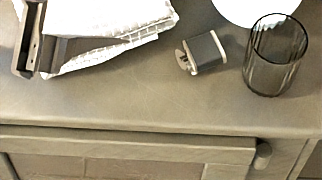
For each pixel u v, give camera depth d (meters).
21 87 0.938
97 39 0.623
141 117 0.926
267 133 0.929
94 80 0.944
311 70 0.956
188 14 0.984
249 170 1.119
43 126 0.972
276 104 0.937
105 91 0.938
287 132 0.926
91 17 0.901
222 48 0.935
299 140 1.002
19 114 0.924
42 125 0.938
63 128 0.972
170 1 0.991
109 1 0.915
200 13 0.985
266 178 1.150
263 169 1.113
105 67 0.951
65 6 0.906
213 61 0.930
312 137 0.936
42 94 0.934
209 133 0.937
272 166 1.100
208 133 0.937
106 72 0.948
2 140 0.976
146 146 0.971
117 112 0.927
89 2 0.909
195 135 0.973
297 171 1.116
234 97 0.939
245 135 0.938
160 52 0.961
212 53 0.933
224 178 1.074
